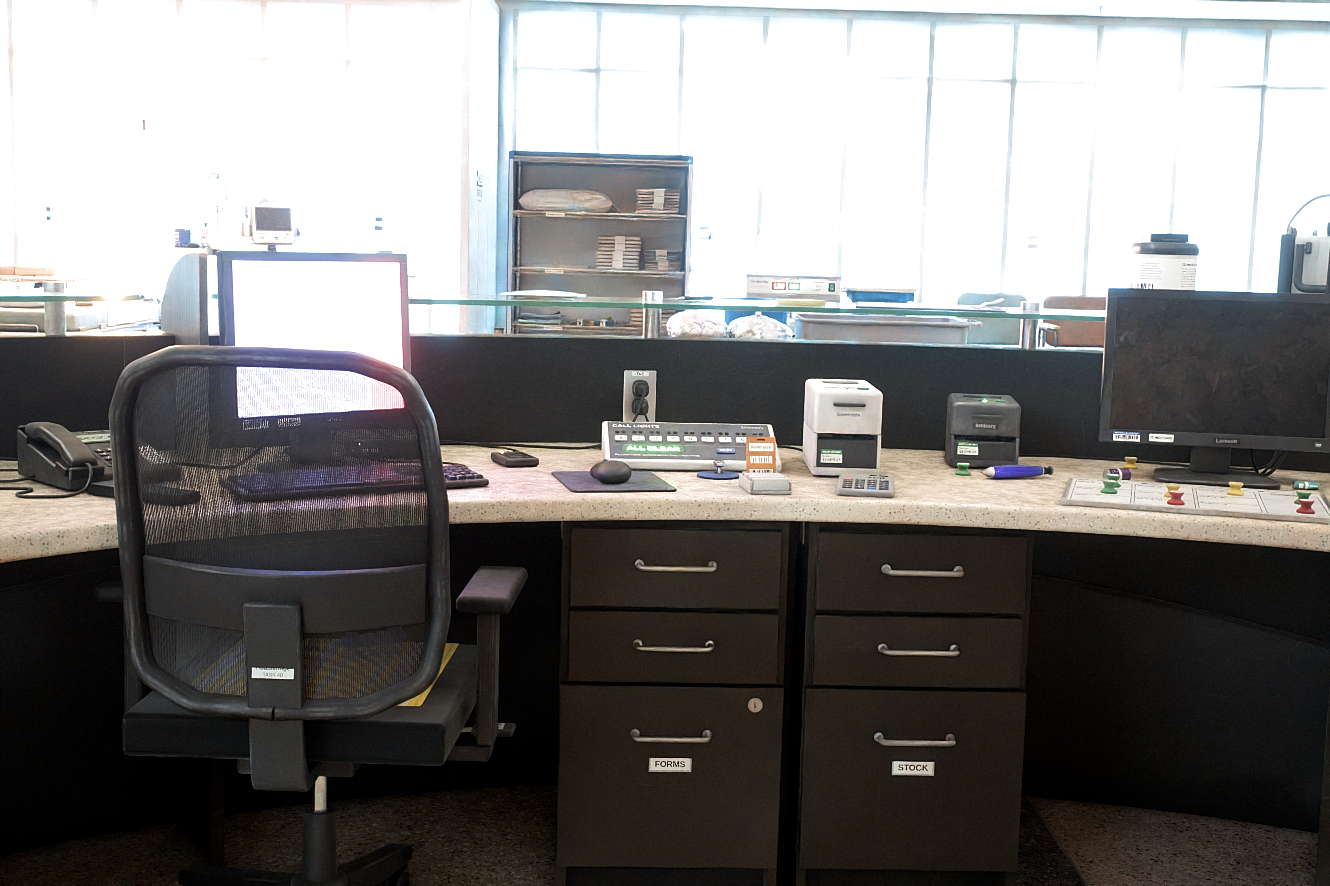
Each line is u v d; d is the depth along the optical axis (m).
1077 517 2.798
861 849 2.940
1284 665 3.433
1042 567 3.547
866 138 11.566
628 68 11.501
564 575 2.872
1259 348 3.136
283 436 2.264
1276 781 3.464
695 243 11.656
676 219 11.540
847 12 11.452
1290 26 11.473
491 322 11.479
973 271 11.686
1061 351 3.487
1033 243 11.662
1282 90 11.532
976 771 2.931
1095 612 3.535
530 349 3.462
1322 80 11.524
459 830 3.311
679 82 11.511
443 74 11.503
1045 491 3.000
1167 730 3.526
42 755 3.154
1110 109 11.545
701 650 2.844
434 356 3.410
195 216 11.624
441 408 3.429
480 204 10.544
